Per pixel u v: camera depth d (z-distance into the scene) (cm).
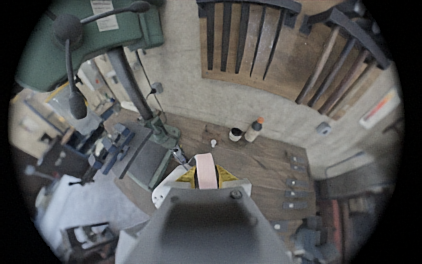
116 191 83.3
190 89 47.9
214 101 49.0
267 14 12.1
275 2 7.0
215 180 10.4
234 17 16.3
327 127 24.0
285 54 18.8
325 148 36.4
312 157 49.5
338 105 13.0
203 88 44.8
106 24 6.3
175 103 61.2
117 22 8.1
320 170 57.9
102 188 78.9
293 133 42.8
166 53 34.1
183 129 59.1
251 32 18.4
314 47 11.6
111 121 66.1
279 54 19.8
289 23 10.9
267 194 31.4
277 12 10.3
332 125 24.6
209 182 10.3
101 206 59.3
